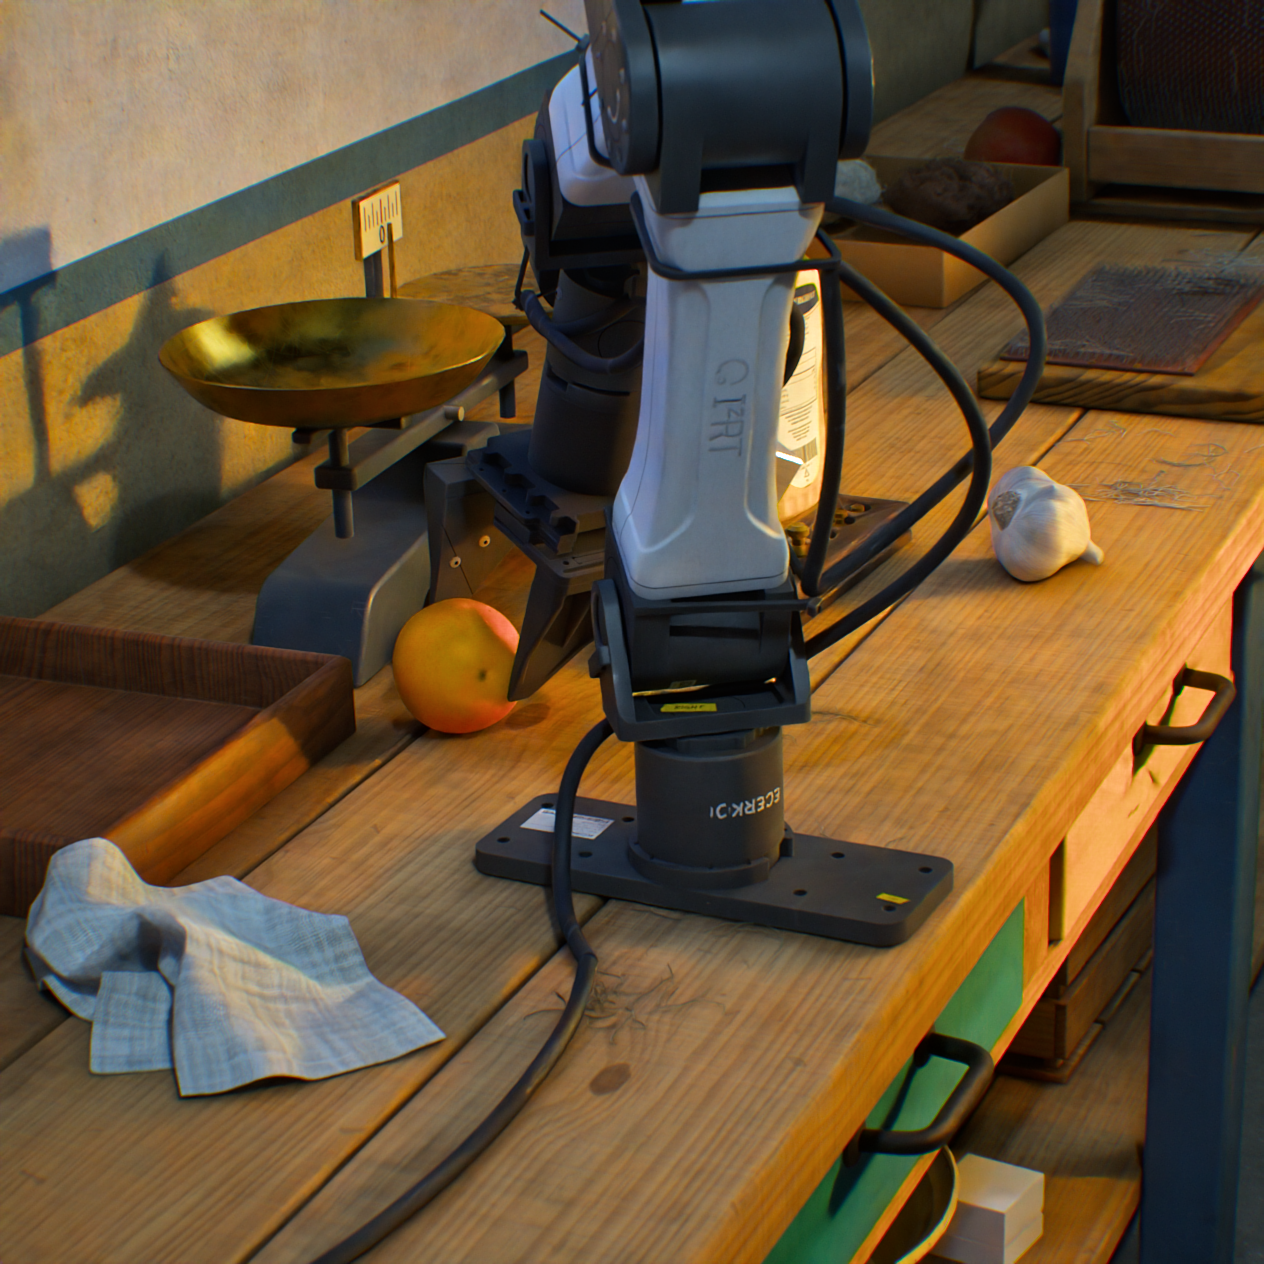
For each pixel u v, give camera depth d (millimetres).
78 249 1688
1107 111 2489
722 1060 1158
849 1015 1188
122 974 1189
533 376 2067
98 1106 1138
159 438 1790
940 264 2186
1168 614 1593
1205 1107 2118
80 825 1364
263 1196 1073
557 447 1414
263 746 1394
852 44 1087
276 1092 1145
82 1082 1156
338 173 1954
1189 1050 2108
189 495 1829
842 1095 1155
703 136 1087
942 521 1748
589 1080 1147
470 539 1480
